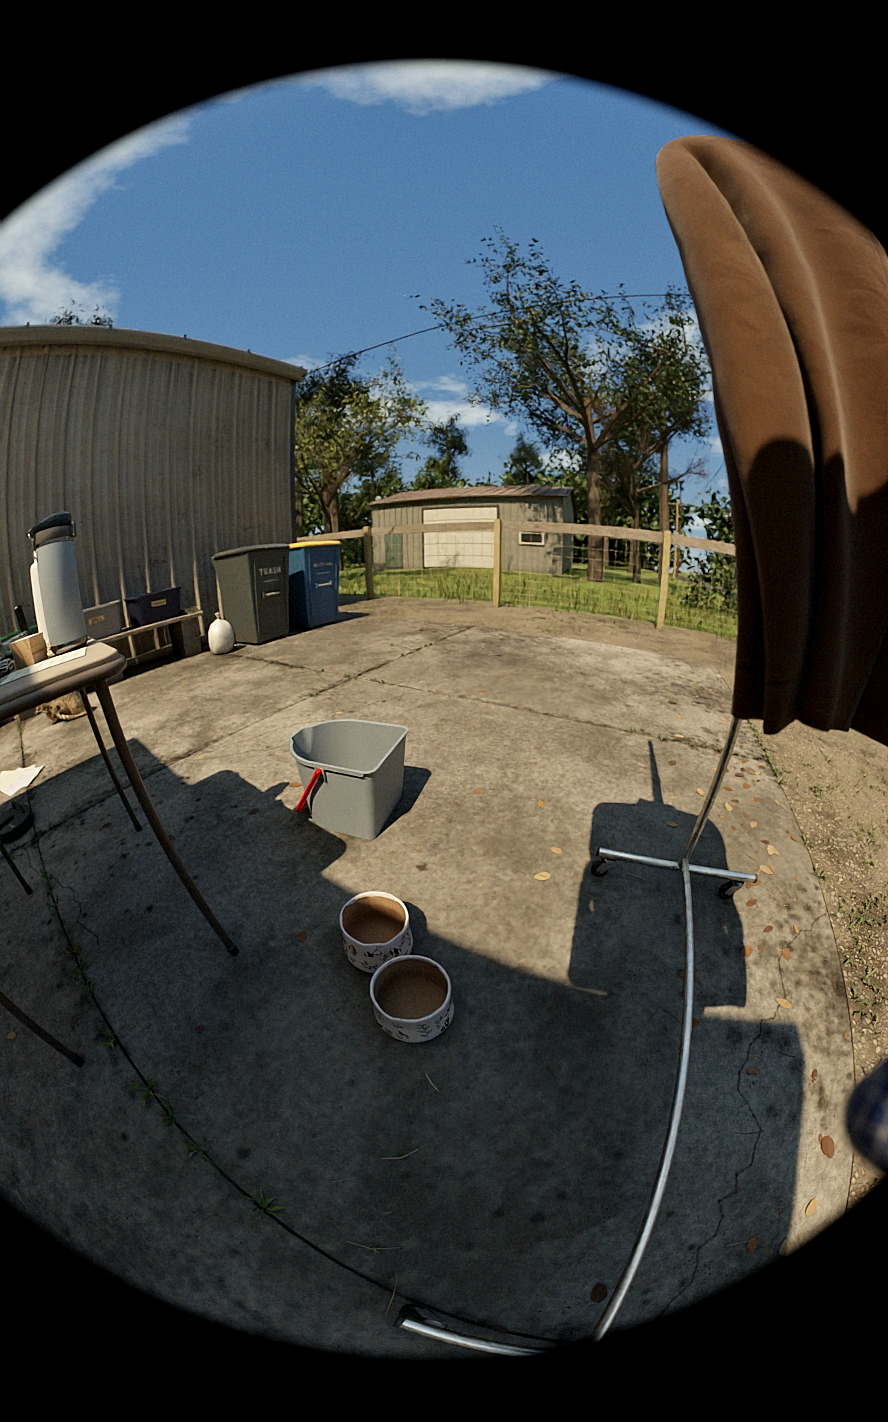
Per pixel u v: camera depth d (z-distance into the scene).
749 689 0.241
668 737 1.668
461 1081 0.467
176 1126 0.290
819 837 0.868
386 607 5.649
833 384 0.094
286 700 2.188
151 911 0.764
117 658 0.428
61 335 1.110
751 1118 0.238
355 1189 0.260
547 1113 0.387
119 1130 0.229
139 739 1.704
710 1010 0.497
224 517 3.759
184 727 1.847
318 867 0.999
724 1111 0.280
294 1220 0.184
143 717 1.980
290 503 4.509
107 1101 0.273
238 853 1.024
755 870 0.829
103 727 1.840
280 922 0.809
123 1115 0.263
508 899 0.892
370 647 3.316
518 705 2.067
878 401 0.079
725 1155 0.195
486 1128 0.374
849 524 0.147
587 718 1.896
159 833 0.541
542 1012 0.592
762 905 0.707
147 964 0.613
